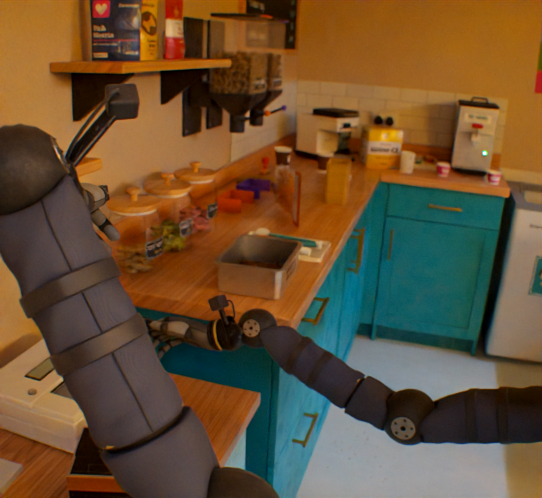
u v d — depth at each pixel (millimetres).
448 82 2913
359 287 2612
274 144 2845
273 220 1817
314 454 2069
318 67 3090
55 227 366
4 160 359
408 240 2699
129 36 1192
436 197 2586
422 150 3053
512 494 1858
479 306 2689
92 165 1043
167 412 382
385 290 2807
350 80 3062
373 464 2022
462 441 842
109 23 1176
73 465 800
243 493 387
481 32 2779
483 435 816
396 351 2833
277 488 1406
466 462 2031
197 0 1793
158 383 388
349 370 942
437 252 2675
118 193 1519
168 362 1310
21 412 932
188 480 370
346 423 2258
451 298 2727
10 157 359
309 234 1698
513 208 2517
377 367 2681
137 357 380
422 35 2873
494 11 2724
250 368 1247
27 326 1213
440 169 2620
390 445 2129
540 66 2742
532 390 804
